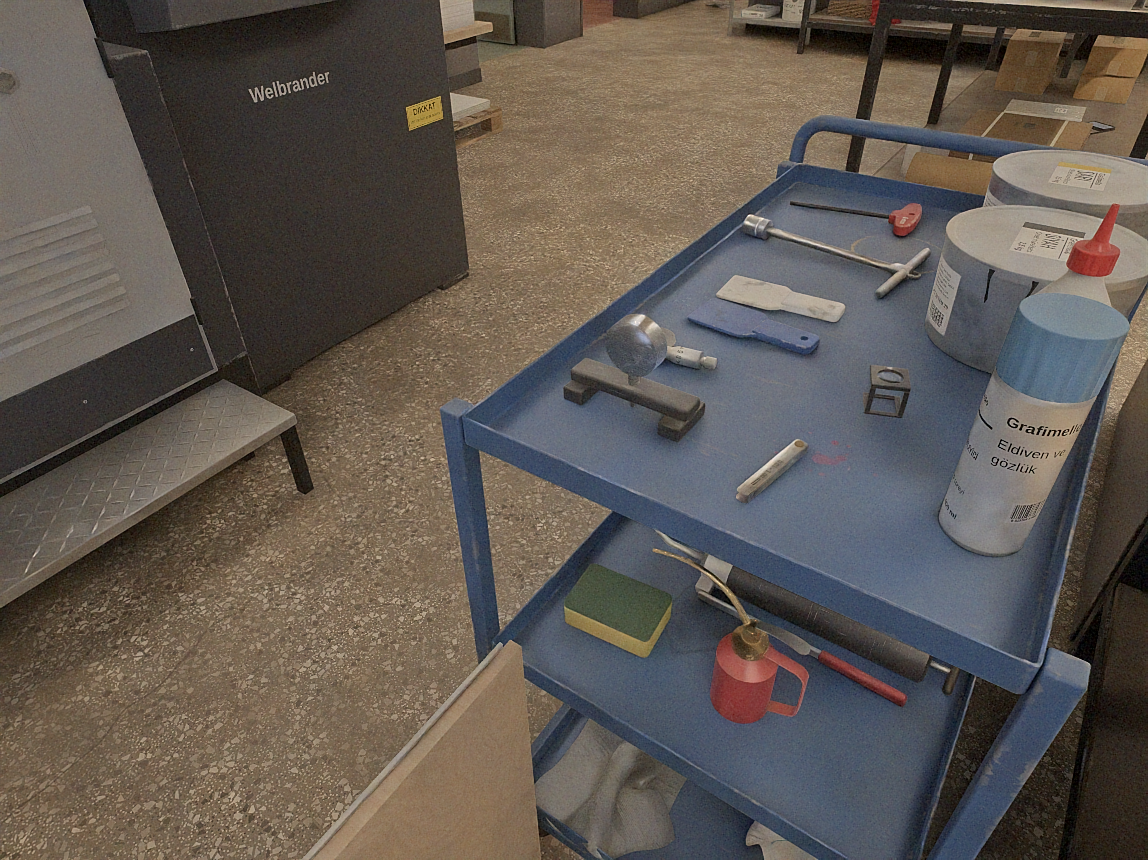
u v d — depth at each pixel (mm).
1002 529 592
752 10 6200
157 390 1814
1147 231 915
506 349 2496
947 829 637
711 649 956
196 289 1834
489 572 877
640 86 5132
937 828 1273
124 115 1559
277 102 2041
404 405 2256
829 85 5055
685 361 829
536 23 6040
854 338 881
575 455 721
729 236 1113
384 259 2546
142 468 1672
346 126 2246
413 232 2614
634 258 3025
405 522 1865
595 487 661
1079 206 887
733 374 826
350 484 1980
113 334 1688
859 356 850
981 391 793
